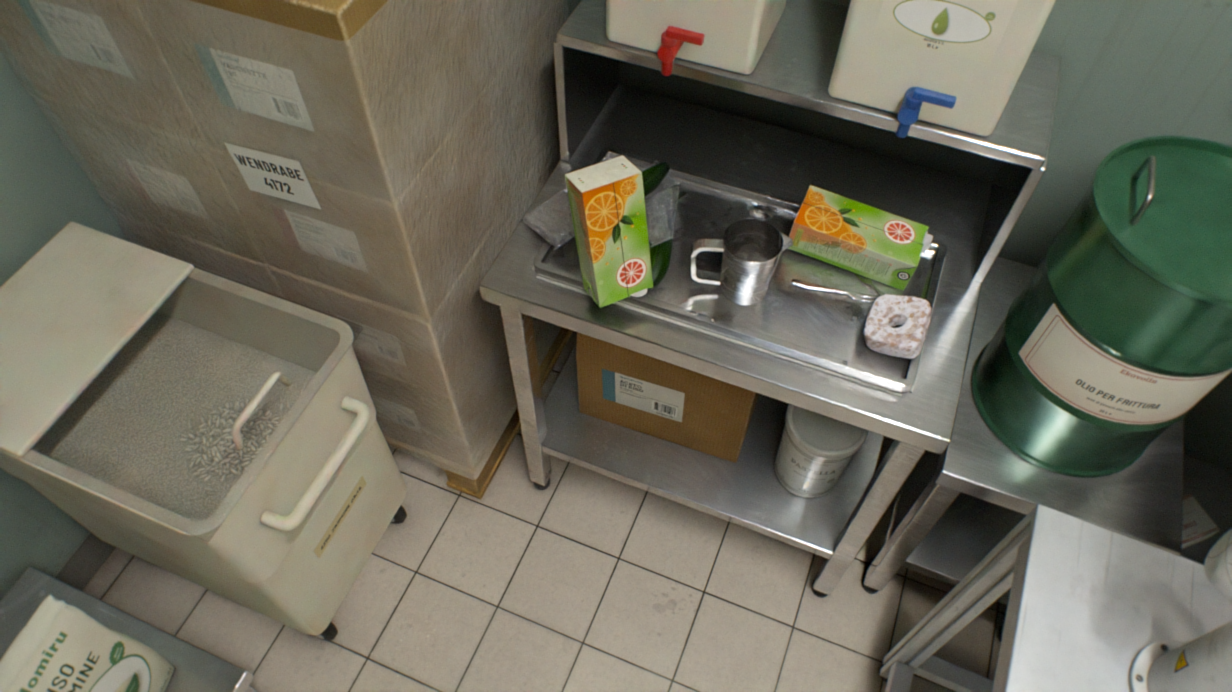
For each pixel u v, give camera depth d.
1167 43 1.180
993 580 1.213
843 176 1.457
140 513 1.151
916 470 1.754
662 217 1.295
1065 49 1.242
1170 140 1.106
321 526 1.458
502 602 1.789
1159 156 1.100
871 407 1.187
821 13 1.292
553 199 1.368
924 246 1.290
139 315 1.330
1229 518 1.673
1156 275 0.971
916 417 1.178
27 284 1.365
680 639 1.747
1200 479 1.723
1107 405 1.150
